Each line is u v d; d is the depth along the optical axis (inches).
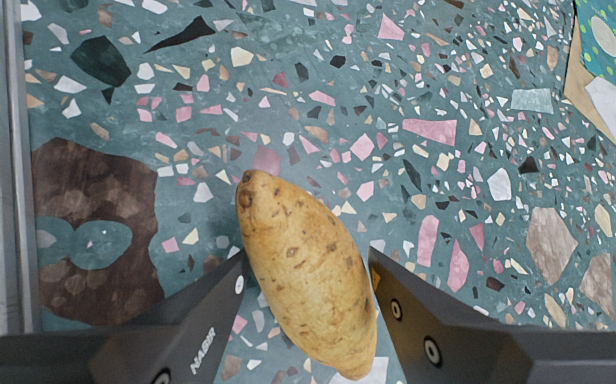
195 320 2.97
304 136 6.50
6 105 4.14
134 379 2.11
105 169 4.89
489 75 9.77
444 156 8.04
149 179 5.11
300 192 4.14
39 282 4.24
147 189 5.06
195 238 5.17
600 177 10.93
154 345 2.32
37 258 4.30
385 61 8.04
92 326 4.35
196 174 5.43
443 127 8.30
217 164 5.62
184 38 5.98
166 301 3.07
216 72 6.07
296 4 7.32
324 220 4.11
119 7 5.62
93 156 4.87
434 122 8.21
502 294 7.64
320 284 3.80
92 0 5.46
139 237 4.85
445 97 8.65
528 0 12.11
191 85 5.80
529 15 11.83
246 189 3.80
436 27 9.29
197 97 5.79
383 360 5.96
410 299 3.23
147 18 5.78
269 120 6.27
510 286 7.82
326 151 6.63
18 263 3.96
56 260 4.37
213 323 3.41
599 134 11.69
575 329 2.00
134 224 4.86
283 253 3.73
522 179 9.11
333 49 7.43
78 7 5.34
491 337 2.02
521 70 10.61
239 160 5.81
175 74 5.73
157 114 5.42
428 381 2.94
